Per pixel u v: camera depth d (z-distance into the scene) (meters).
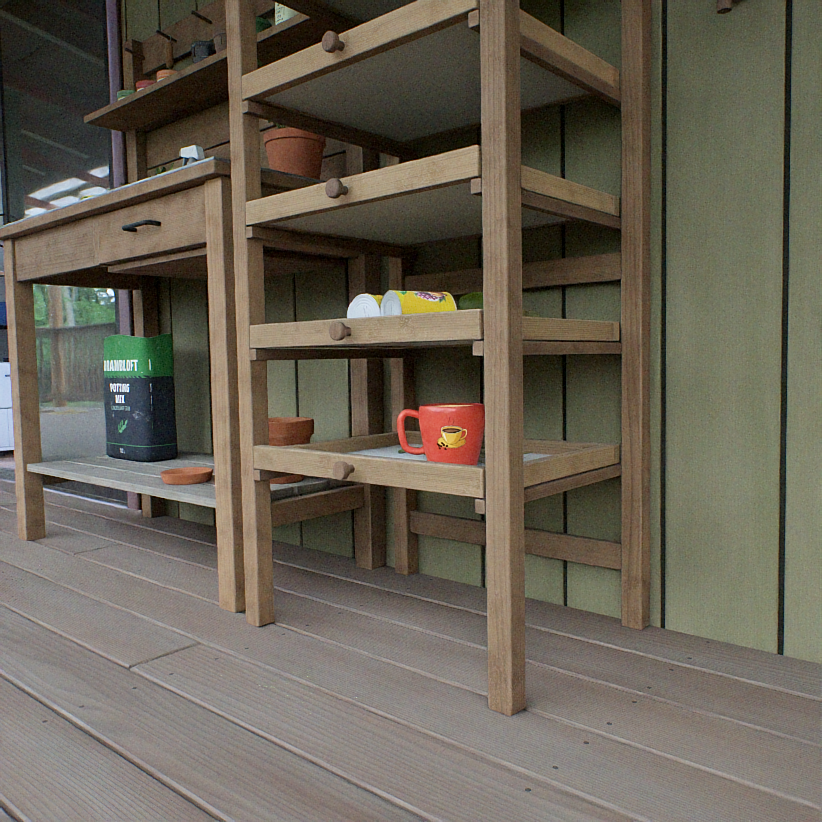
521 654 1.048
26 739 0.998
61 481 2.211
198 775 0.903
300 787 0.874
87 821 0.816
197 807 0.840
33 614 1.500
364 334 1.170
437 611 1.475
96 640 1.352
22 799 0.860
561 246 1.462
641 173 1.299
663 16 1.306
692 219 1.289
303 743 0.974
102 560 1.907
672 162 1.305
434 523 1.666
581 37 1.403
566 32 1.422
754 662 1.203
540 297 1.494
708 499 1.300
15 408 2.119
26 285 2.107
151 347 2.089
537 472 1.149
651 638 1.313
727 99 1.240
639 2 1.282
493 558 1.036
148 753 0.956
